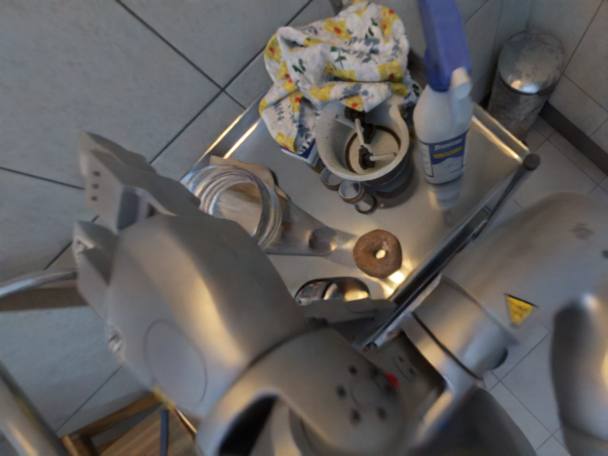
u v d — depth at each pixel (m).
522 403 1.165
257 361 0.080
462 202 0.386
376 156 0.354
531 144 1.233
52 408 0.653
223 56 0.382
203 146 0.454
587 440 0.117
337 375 0.083
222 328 0.078
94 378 0.683
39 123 0.304
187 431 0.718
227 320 0.079
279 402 0.074
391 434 0.080
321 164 0.407
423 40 0.644
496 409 0.257
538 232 0.117
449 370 0.106
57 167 0.342
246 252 0.098
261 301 0.090
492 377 1.182
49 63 0.279
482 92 1.106
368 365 0.098
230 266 0.087
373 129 0.366
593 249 0.115
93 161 0.097
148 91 0.352
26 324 0.412
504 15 0.812
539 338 1.176
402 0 0.524
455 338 0.109
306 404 0.072
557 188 1.211
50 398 0.624
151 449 0.721
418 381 0.110
